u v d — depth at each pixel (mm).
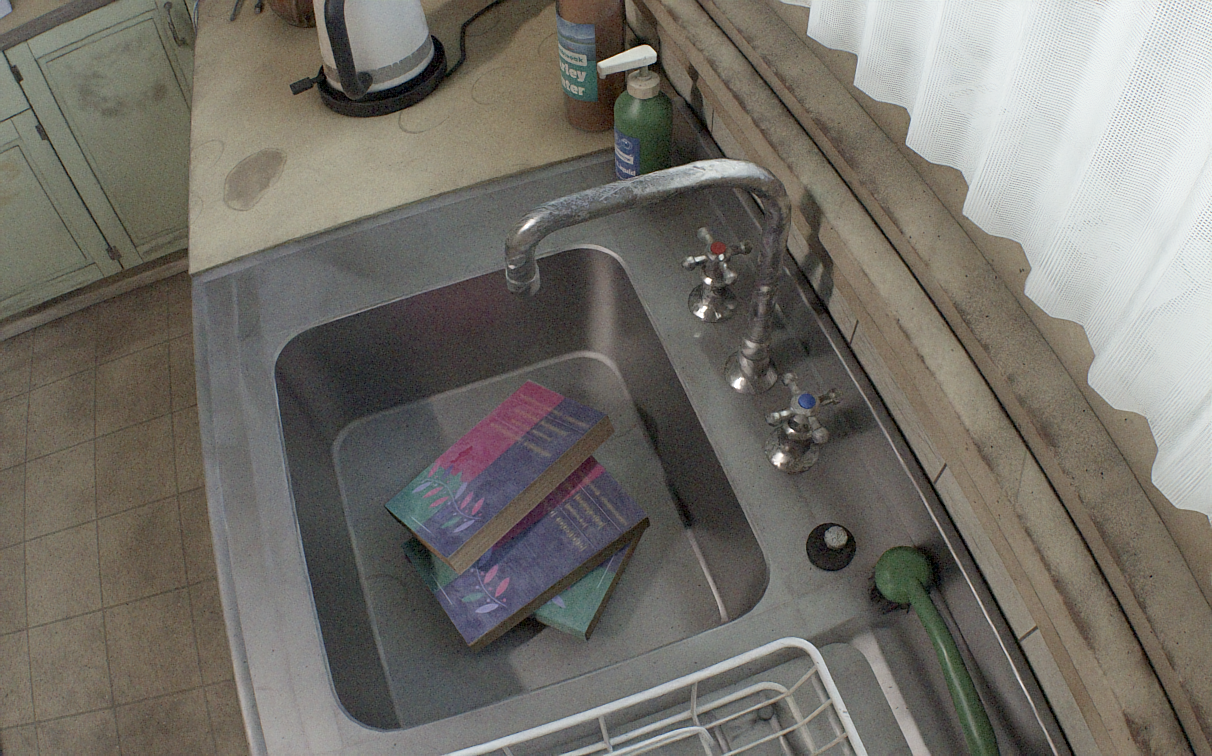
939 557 666
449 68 1115
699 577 879
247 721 625
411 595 873
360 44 987
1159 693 421
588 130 1026
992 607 612
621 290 932
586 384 1022
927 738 608
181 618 1575
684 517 917
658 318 858
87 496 1739
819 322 779
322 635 679
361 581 880
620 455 966
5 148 1561
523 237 557
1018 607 579
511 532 851
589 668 825
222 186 1000
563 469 849
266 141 1046
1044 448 513
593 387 1019
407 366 965
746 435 779
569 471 855
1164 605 438
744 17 789
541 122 1038
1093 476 494
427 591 875
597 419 868
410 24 1009
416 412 1005
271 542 725
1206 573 431
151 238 1950
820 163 689
